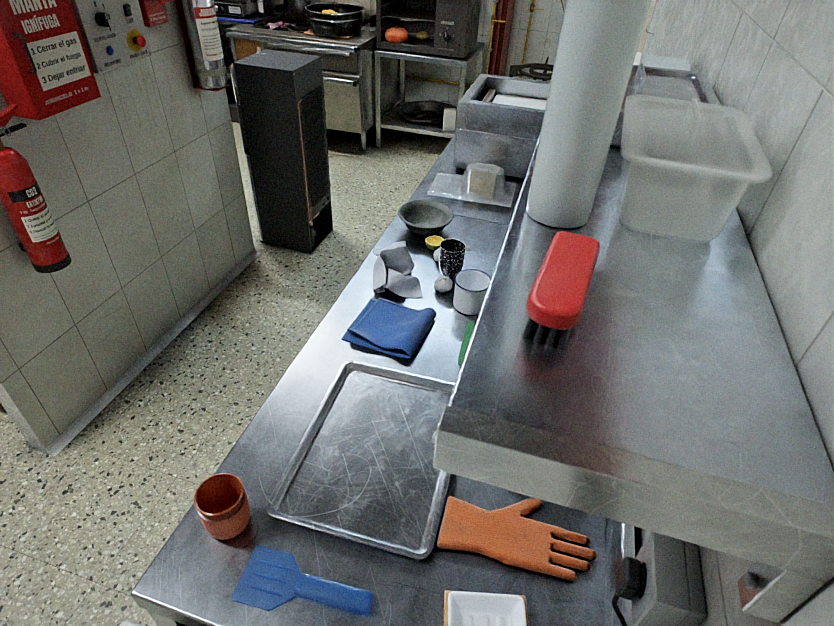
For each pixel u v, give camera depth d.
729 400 0.449
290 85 2.547
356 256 3.155
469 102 1.896
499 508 0.949
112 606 1.603
